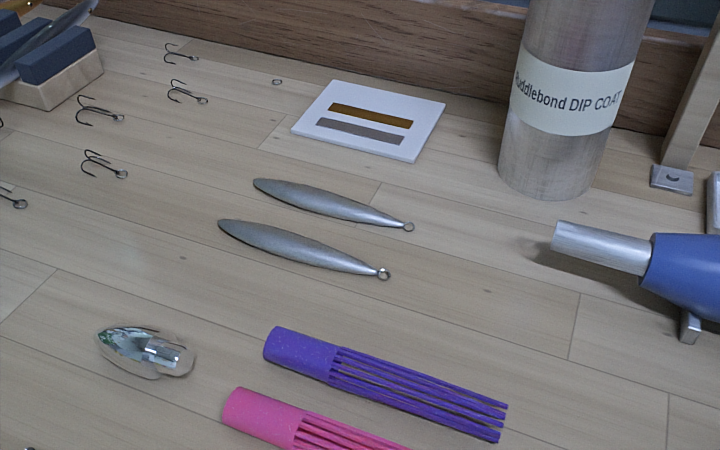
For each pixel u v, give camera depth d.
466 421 0.258
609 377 0.289
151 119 0.441
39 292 0.325
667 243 0.296
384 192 0.385
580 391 0.284
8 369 0.292
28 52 0.437
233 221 0.354
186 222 0.364
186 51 0.513
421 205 0.376
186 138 0.425
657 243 0.298
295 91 0.470
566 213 0.371
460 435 0.268
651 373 0.291
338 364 0.275
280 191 0.374
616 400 0.281
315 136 0.422
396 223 0.358
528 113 0.349
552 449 0.264
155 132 0.430
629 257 0.303
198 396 0.281
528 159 0.366
